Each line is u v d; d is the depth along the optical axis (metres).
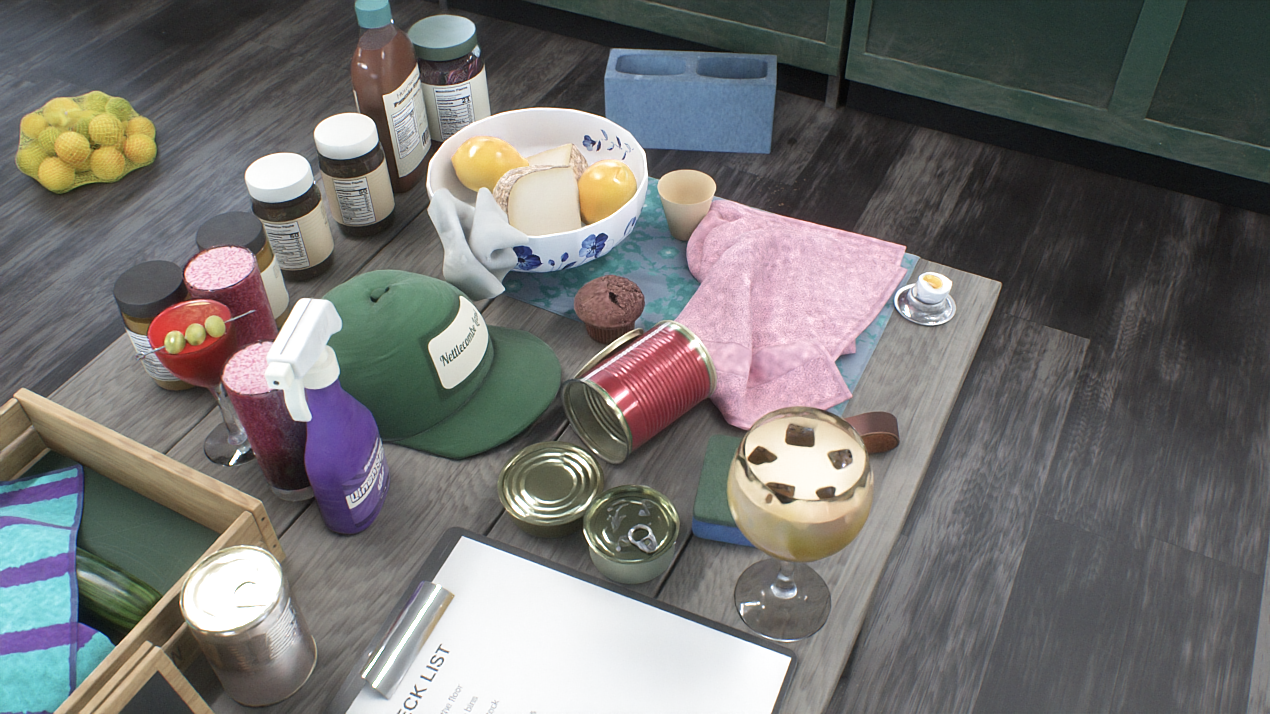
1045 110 2.456
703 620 0.876
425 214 1.266
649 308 1.145
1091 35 2.309
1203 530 1.823
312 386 0.844
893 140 2.651
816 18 2.589
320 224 1.152
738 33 2.707
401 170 1.267
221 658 0.783
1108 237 2.375
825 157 2.604
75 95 2.857
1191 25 2.201
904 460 0.995
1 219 2.482
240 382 0.880
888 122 2.707
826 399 1.039
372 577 0.914
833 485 0.761
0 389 2.098
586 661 0.851
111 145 2.559
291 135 2.706
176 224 2.458
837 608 0.886
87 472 0.985
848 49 2.673
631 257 1.204
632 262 1.198
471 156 1.182
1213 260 2.316
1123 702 1.607
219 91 2.859
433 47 1.244
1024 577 1.763
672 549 0.907
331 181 1.180
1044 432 1.981
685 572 0.913
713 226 1.186
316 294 1.170
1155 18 2.217
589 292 1.085
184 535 0.934
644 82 2.513
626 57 2.596
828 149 2.628
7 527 0.890
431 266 1.200
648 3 2.775
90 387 1.076
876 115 2.730
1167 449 1.949
